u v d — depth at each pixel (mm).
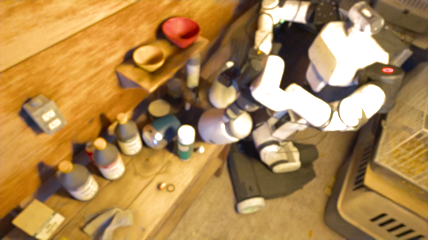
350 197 1517
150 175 1014
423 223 1251
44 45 630
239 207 1694
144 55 910
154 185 992
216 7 1316
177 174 1031
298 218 1825
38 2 567
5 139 673
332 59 950
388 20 2114
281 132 1366
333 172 2092
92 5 687
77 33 695
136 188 976
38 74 657
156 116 1109
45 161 840
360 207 1424
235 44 1871
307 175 1855
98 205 921
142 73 894
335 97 1075
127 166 1025
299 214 1844
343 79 943
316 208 1887
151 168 1033
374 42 943
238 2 1526
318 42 1023
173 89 1174
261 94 649
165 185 973
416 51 3369
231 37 1894
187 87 1326
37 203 813
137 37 912
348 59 898
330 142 2275
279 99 640
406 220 1295
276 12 1210
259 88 633
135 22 863
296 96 662
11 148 703
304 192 1953
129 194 959
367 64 894
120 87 978
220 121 903
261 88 630
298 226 1791
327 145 2251
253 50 992
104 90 908
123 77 918
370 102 759
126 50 898
